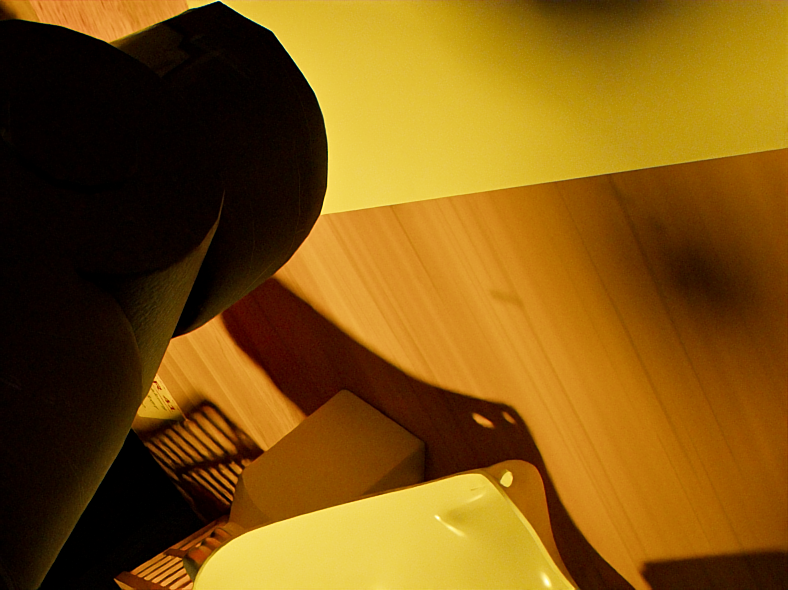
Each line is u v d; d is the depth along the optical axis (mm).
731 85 117
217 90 67
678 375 175
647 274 164
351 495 277
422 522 255
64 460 55
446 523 251
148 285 59
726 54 115
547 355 204
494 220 187
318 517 255
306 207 77
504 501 245
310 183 76
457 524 251
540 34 132
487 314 211
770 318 149
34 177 56
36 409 52
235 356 372
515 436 238
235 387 400
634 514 219
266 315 317
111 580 1976
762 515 183
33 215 54
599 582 255
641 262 163
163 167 61
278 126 71
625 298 172
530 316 199
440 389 254
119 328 59
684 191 146
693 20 115
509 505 245
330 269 258
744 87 116
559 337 196
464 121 153
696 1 113
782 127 116
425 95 156
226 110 67
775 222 136
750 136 120
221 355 386
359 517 258
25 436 51
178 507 2215
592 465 219
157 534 2086
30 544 54
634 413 193
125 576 563
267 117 70
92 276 56
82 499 60
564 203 168
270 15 169
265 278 82
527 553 246
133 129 62
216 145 66
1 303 51
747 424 169
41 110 58
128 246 57
